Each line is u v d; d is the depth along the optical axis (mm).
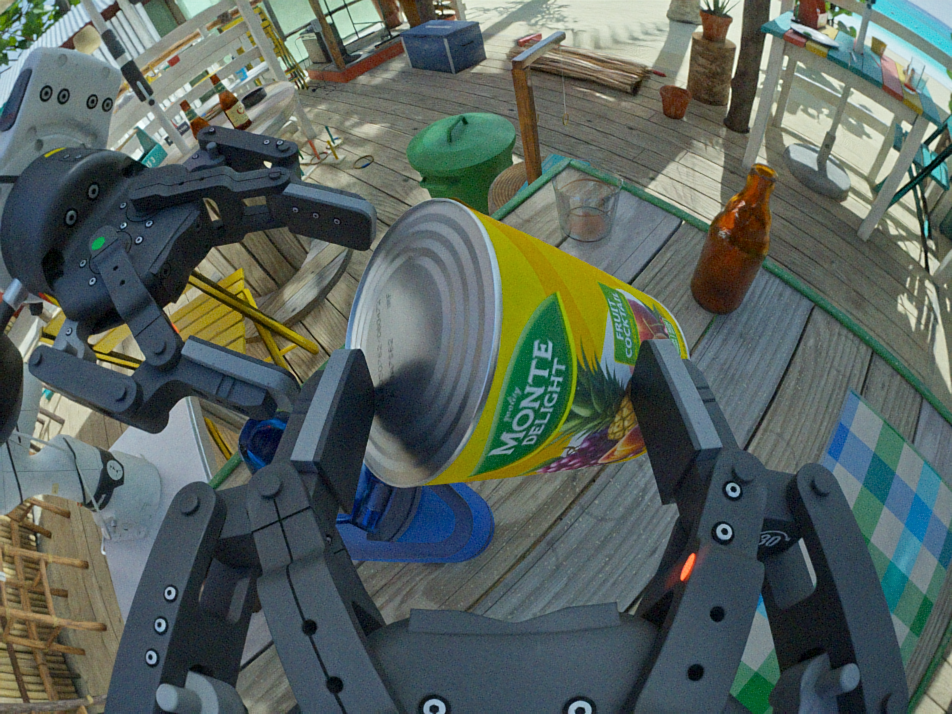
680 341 136
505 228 92
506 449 88
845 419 307
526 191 538
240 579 70
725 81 1634
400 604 327
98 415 1595
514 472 104
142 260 108
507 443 87
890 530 236
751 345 375
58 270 97
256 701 285
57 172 85
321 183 2015
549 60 2092
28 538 1211
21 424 327
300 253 1600
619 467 350
